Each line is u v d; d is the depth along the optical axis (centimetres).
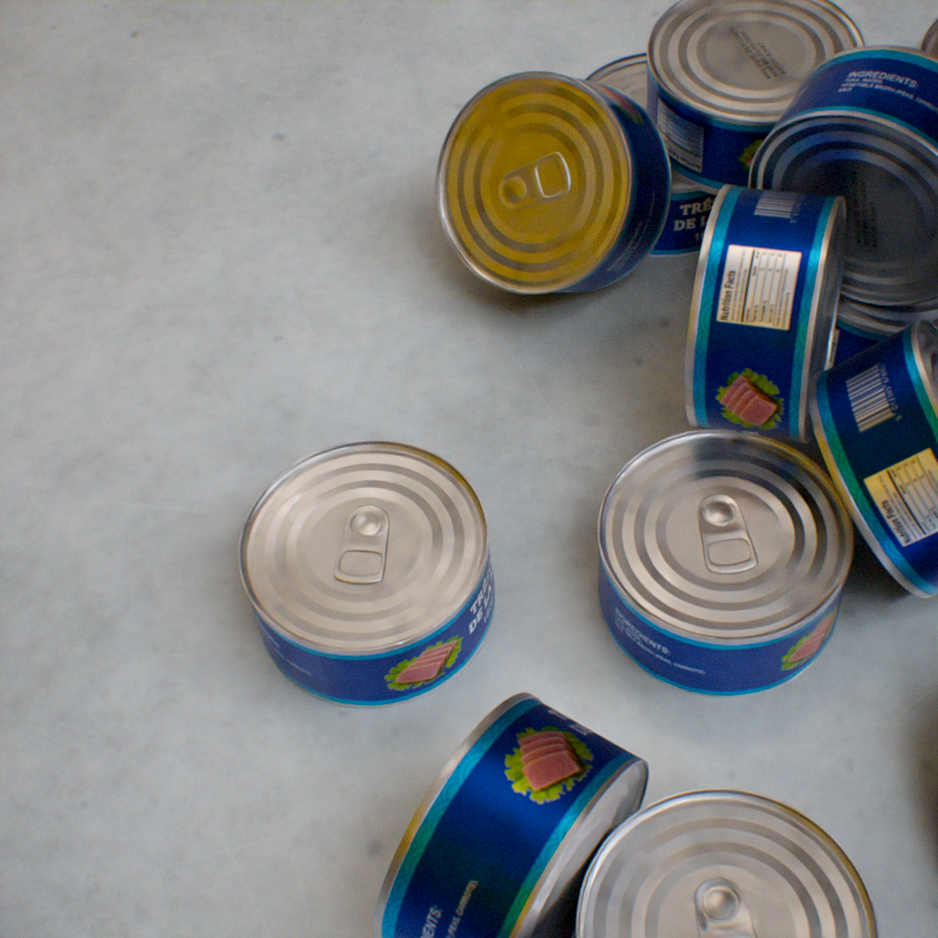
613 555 51.3
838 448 49.2
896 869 48.1
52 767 51.9
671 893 44.2
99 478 59.0
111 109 71.8
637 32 72.9
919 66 52.1
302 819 50.2
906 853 48.4
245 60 73.4
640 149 58.2
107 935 48.3
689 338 50.1
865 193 53.3
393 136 69.6
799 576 50.4
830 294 54.6
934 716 51.1
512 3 74.8
